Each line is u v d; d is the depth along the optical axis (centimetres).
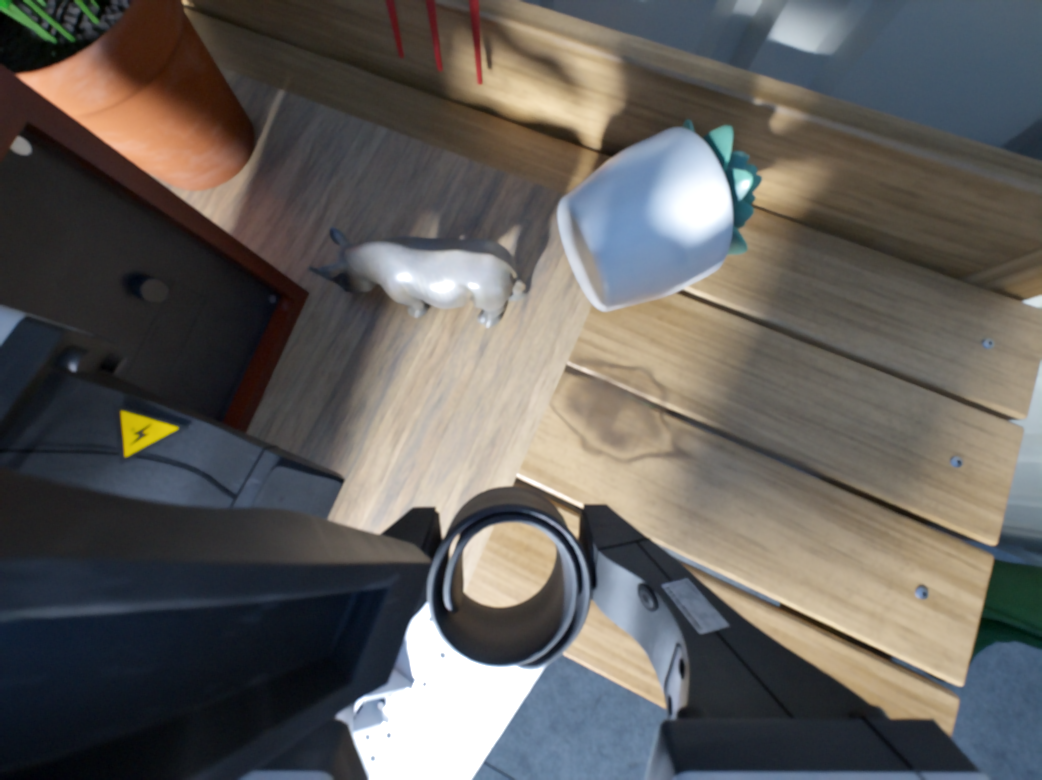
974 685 86.6
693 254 17.2
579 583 10.4
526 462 22.3
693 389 22.6
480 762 47.9
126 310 15.9
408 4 22.4
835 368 22.5
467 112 27.0
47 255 13.0
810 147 20.2
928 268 23.7
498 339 23.7
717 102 20.1
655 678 20.0
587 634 20.5
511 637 10.7
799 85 23.1
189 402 20.1
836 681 6.6
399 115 27.3
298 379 23.9
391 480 22.4
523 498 11.3
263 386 23.5
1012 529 75.6
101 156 12.8
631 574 9.1
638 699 89.4
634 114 22.7
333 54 28.5
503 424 22.7
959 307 22.8
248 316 22.0
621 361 23.2
